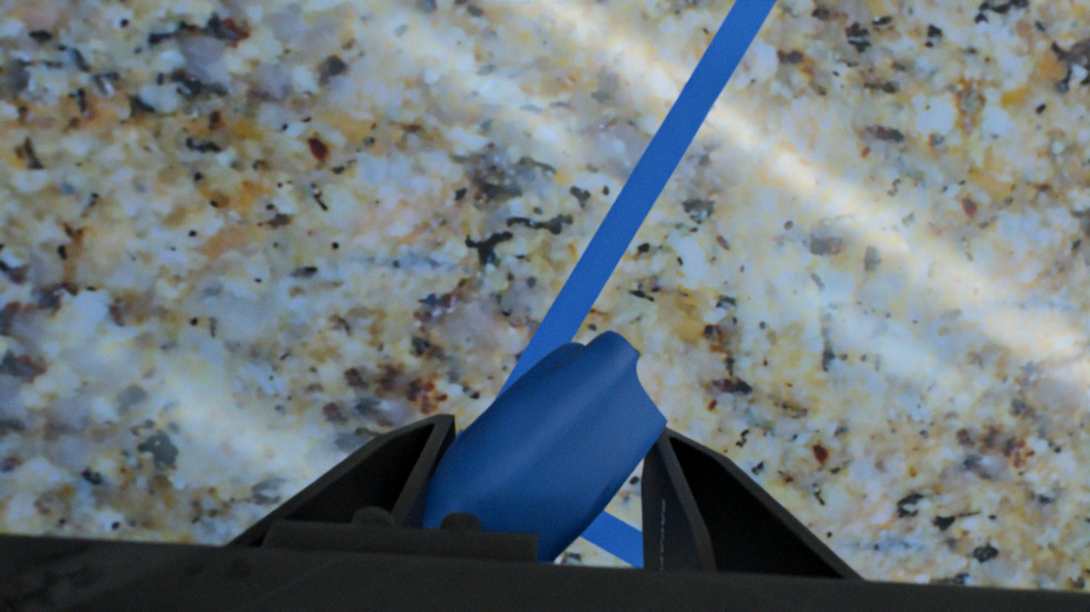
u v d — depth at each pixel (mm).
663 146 270
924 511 298
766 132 275
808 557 96
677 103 269
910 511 297
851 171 281
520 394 99
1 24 236
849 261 284
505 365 268
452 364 266
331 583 51
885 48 279
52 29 238
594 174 267
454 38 256
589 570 53
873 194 284
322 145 253
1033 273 296
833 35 276
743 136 274
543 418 96
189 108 246
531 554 58
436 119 258
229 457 257
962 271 292
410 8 253
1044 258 297
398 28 253
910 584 53
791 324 283
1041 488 305
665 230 273
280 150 251
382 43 253
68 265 244
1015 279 295
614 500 279
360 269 258
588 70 264
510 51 259
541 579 52
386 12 252
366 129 254
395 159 257
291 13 248
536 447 95
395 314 261
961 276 292
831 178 281
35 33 237
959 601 52
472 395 268
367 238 258
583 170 267
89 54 240
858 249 285
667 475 102
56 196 242
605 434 99
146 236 247
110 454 251
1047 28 288
